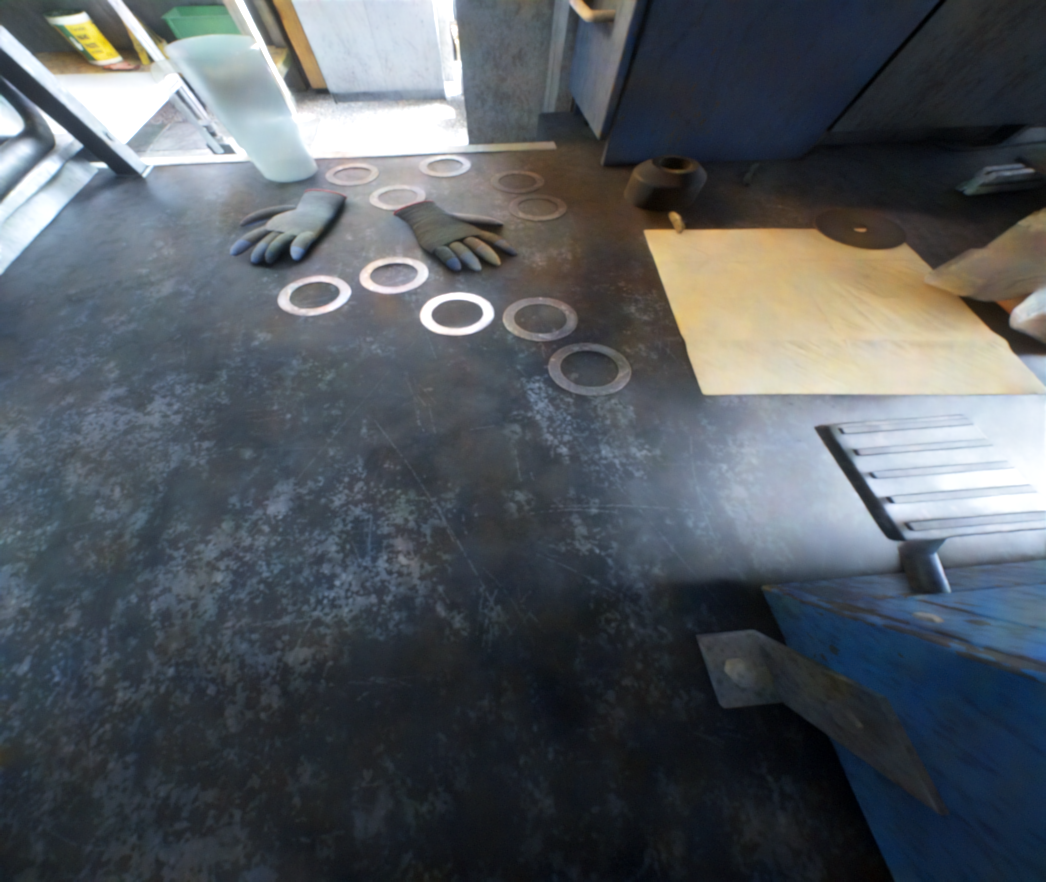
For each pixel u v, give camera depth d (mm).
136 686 191
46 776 173
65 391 292
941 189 450
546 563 223
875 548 226
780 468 255
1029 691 96
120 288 358
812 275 363
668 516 237
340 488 248
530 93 638
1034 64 397
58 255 386
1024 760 98
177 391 292
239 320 334
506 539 230
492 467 256
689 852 160
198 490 248
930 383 292
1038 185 444
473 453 262
